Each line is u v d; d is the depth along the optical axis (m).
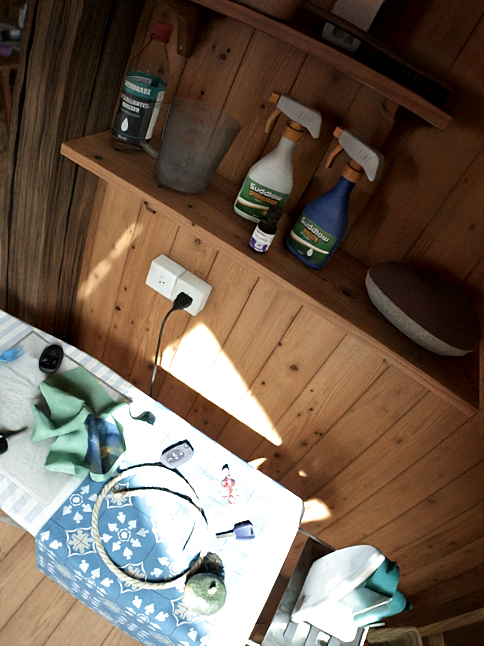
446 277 0.785
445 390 0.670
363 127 0.711
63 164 0.854
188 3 0.640
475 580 1.194
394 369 0.937
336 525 1.314
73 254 1.110
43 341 0.926
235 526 0.810
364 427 1.058
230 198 0.813
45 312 1.149
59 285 1.137
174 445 0.883
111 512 0.737
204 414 1.288
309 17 0.645
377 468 1.112
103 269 1.154
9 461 0.720
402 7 0.580
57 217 0.950
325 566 0.726
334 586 0.638
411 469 1.065
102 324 1.275
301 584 0.790
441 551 1.184
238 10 0.519
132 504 0.763
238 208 0.770
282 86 0.728
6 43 2.388
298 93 0.724
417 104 0.498
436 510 1.104
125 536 0.717
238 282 0.993
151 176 0.761
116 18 0.702
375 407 1.012
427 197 0.727
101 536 0.700
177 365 1.225
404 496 1.125
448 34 0.574
